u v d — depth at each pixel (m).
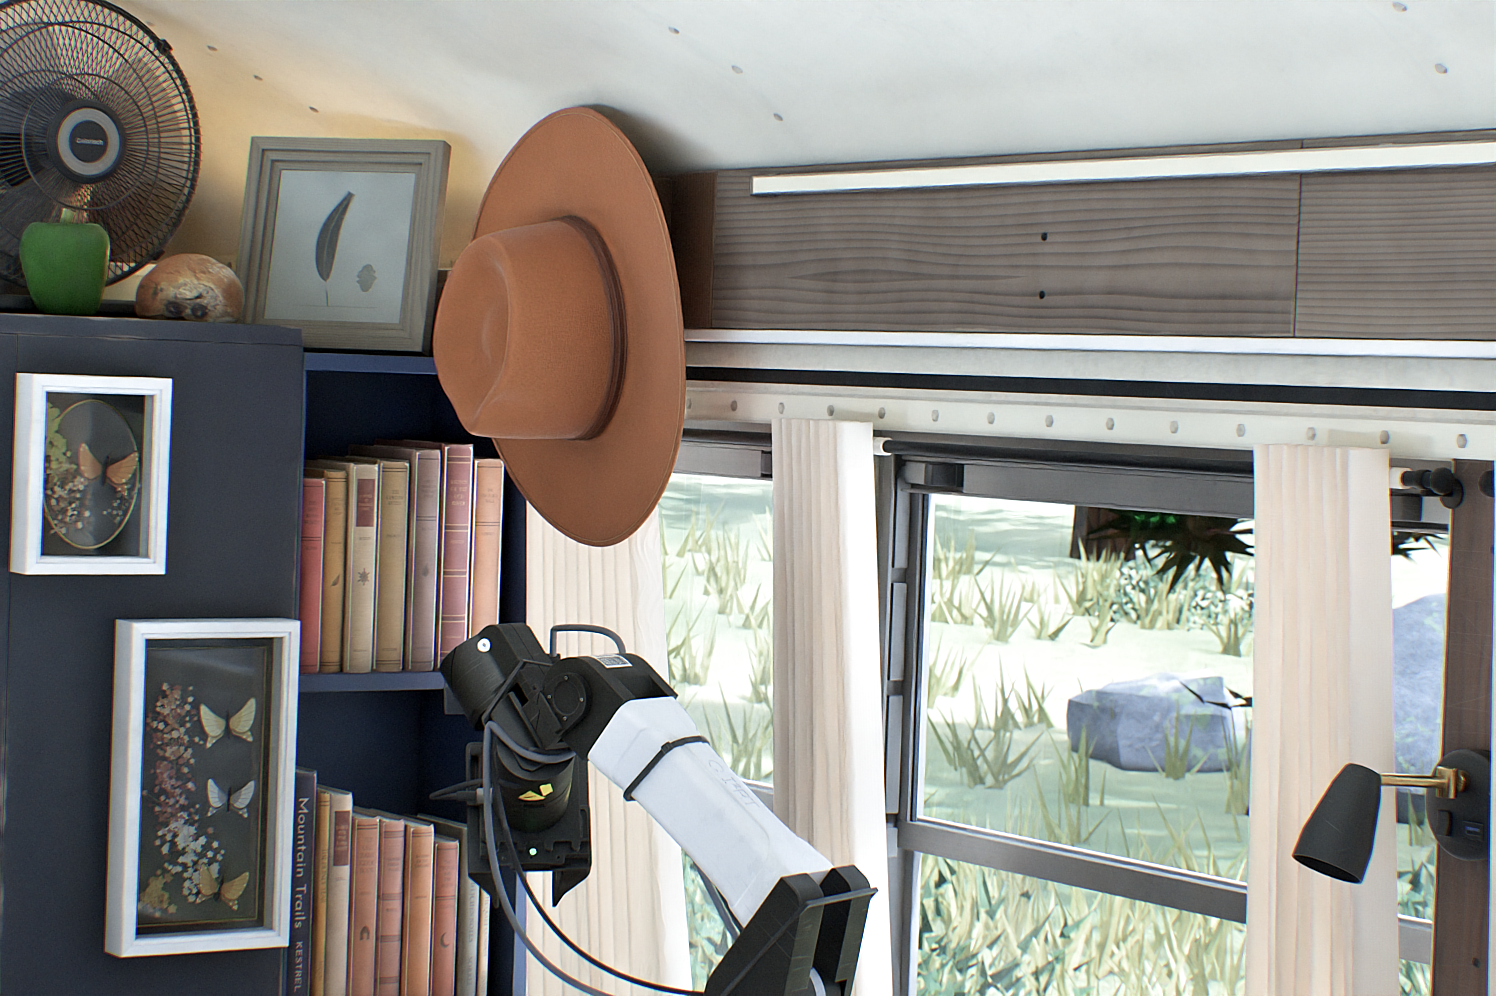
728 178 3.095
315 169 3.426
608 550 3.213
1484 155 2.329
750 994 2.366
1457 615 2.400
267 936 3.223
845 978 2.415
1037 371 2.775
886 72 2.794
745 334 3.071
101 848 3.165
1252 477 2.620
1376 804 2.299
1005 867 2.886
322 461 3.361
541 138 3.217
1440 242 2.373
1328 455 2.414
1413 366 2.431
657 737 2.433
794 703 2.970
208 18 3.399
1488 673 2.375
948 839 2.950
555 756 2.485
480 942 3.406
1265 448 2.470
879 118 2.872
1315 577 2.429
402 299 3.377
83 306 3.255
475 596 3.392
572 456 3.221
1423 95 2.372
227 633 3.186
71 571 3.098
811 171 2.989
